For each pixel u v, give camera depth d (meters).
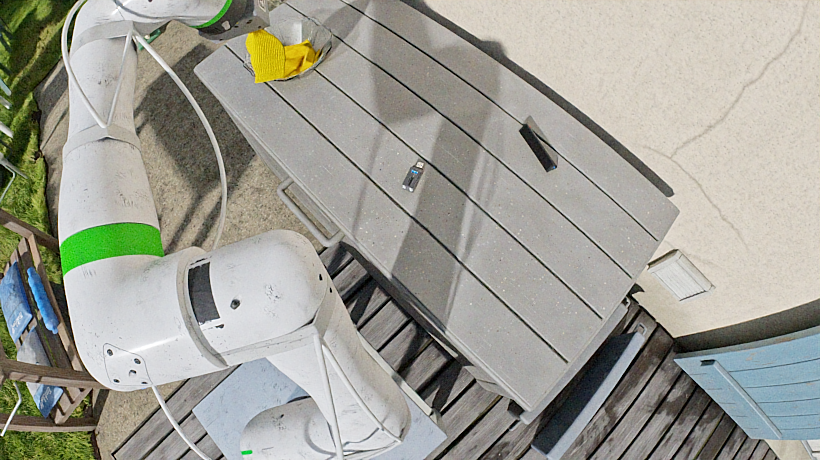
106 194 0.329
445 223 0.795
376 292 1.375
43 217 1.522
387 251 0.779
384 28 0.993
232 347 0.326
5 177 1.681
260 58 0.738
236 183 1.555
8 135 1.816
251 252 0.327
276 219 1.492
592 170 0.826
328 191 0.828
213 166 1.589
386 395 0.533
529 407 0.673
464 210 0.803
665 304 1.198
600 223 0.783
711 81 0.581
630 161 0.916
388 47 0.966
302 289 0.326
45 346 1.048
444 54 0.951
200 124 1.674
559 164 0.833
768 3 0.377
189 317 0.309
